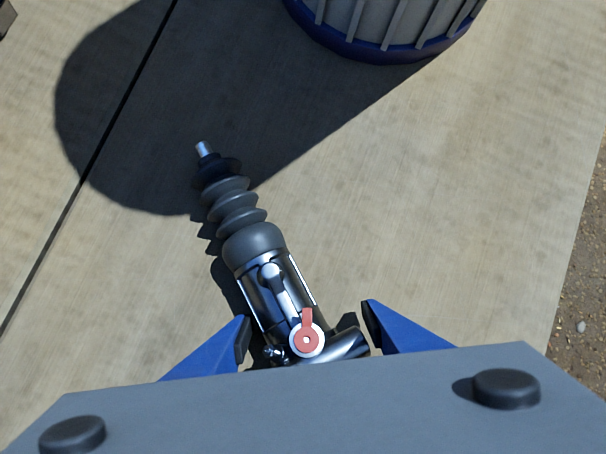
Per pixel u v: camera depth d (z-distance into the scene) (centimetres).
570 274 98.9
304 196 19.5
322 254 19.1
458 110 20.9
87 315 17.9
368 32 19.5
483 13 22.0
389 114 20.6
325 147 20.0
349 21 19.3
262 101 20.2
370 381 5.8
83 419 5.4
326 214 19.4
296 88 20.5
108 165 19.1
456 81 21.2
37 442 5.4
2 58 19.7
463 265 19.4
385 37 19.3
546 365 5.7
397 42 20.0
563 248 19.9
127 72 20.1
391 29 18.8
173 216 18.9
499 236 19.8
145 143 19.4
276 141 19.9
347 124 20.3
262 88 20.3
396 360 6.3
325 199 19.5
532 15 22.2
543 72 21.6
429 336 12.3
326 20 19.9
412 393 5.4
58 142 19.2
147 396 6.2
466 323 18.9
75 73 19.8
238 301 18.4
